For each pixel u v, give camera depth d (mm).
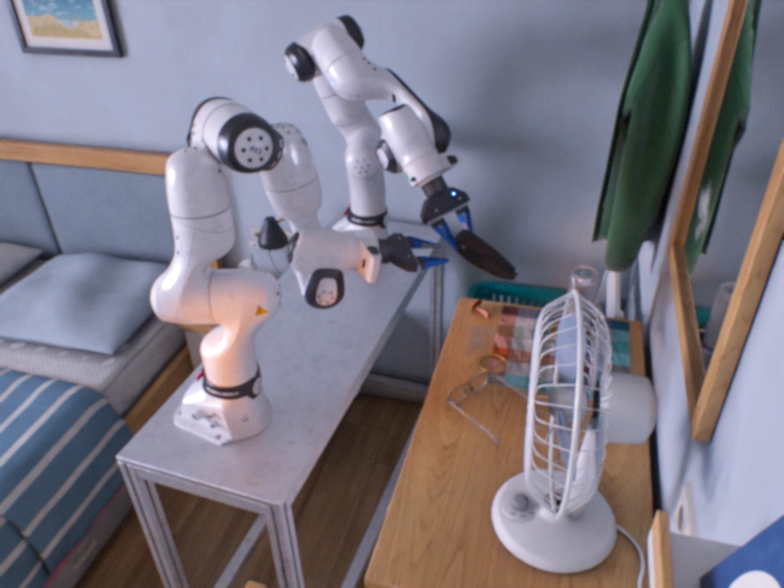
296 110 2209
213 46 2162
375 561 1127
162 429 1496
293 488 1378
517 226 2227
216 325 2347
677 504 1055
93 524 2157
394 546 1151
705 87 1358
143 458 1426
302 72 1694
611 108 1935
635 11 1781
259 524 2140
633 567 1107
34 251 2725
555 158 2063
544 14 1845
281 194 1273
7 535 1732
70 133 2514
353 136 1941
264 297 1289
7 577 1712
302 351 1717
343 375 1635
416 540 1160
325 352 1711
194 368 2469
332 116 1874
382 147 1519
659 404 1381
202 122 1182
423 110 1579
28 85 2444
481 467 1292
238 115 1128
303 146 1253
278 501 1323
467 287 2417
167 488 2446
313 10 2010
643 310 1808
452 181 2200
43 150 2516
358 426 2685
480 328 1664
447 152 2148
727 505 828
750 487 753
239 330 1317
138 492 1483
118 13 2188
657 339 1517
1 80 2464
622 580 1088
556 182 2105
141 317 2320
